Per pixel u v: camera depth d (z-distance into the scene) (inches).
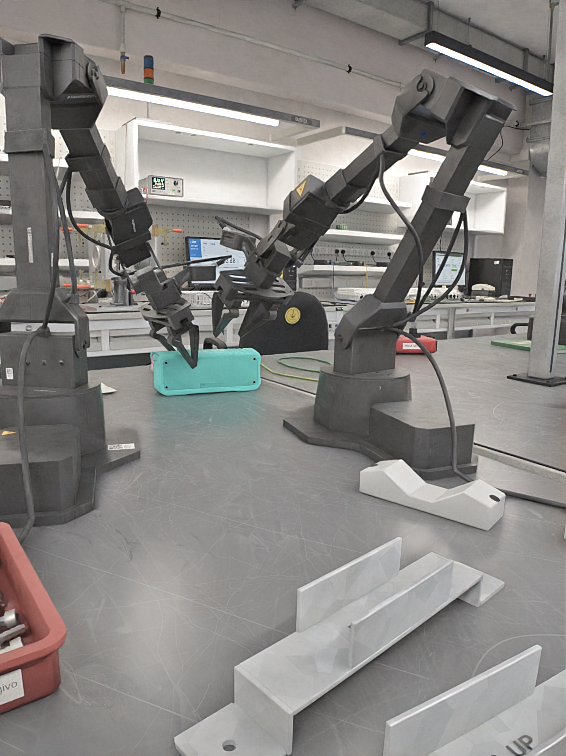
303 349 101.43
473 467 23.30
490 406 35.42
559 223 41.28
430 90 22.28
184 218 143.87
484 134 22.43
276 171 153.02
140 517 18.64
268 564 15.84
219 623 13.08
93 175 28.10
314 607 11.53
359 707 10.53
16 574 13.06
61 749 9.33
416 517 19.08
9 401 21.97
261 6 141.79
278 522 18.53
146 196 123.85
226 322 34.59
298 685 9.87
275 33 145.63
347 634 11.34
